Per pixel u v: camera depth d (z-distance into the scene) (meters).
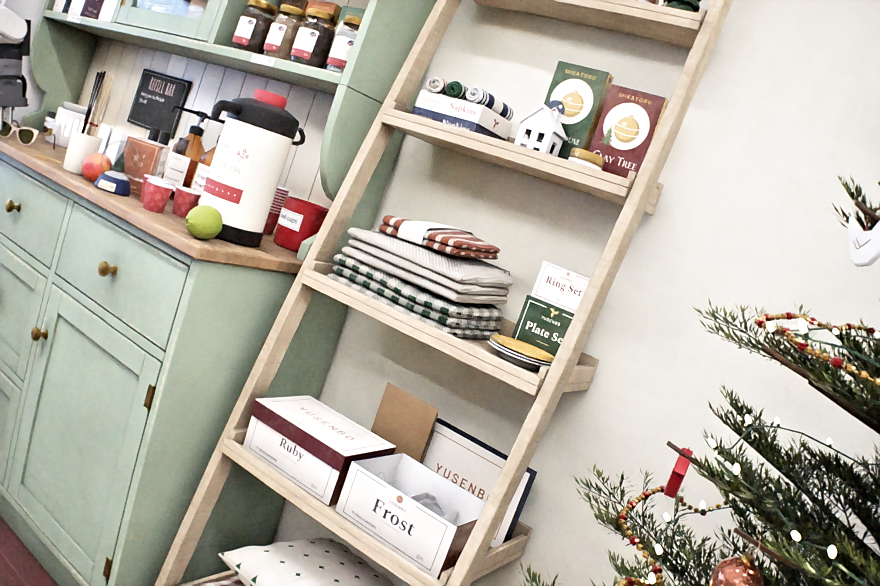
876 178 1.160
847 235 1.181
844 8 1.197
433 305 1.302
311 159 1.762
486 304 1.417
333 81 1.459
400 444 1.475
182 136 2.021
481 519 1.153
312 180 1.755
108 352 1.407
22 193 1.640
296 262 1.476
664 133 1.194
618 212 1.396
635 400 1.353
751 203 1.269
